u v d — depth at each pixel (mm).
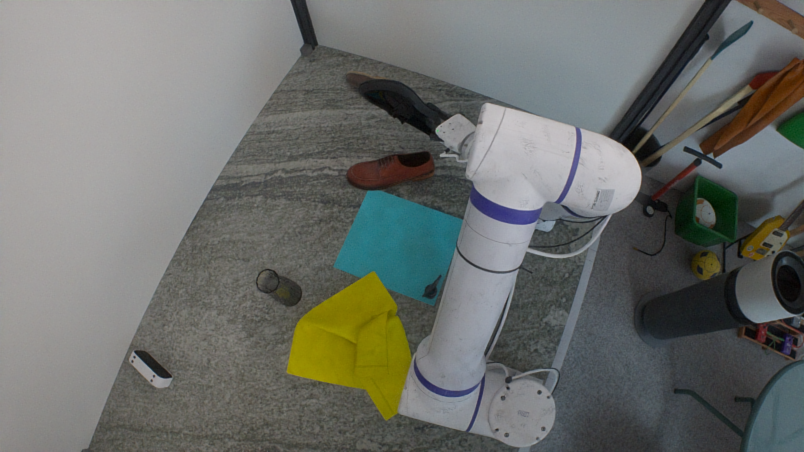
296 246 1252
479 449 1038
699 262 1896
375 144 1374
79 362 915
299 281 1213
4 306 638
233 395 1091
